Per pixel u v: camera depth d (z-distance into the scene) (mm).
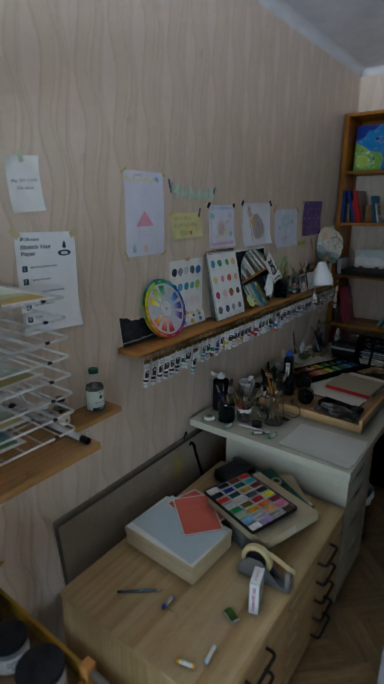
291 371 2299
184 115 1701
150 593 1405
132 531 1574
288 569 1395
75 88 1300
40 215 1281
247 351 2462
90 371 1464
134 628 1288
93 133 1379
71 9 1245
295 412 2104
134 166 1541
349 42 2569
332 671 1673
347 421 1954
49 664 890
